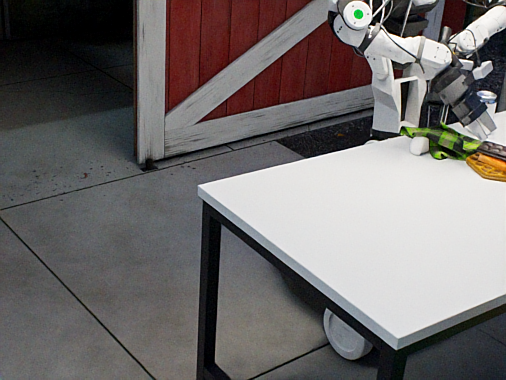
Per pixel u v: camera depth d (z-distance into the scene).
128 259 3.195
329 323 2.742
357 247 1.854
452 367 2.711
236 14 3.953
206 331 2.260
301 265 1.774
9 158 3.954
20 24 5.619
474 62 5.839
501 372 2.702
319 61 4.427
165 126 3.931
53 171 3.854
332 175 2.189
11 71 5.081
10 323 2.785
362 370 2.669
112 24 6.059
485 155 2.274
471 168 2.283
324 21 4.303
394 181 2.178
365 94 4.734
